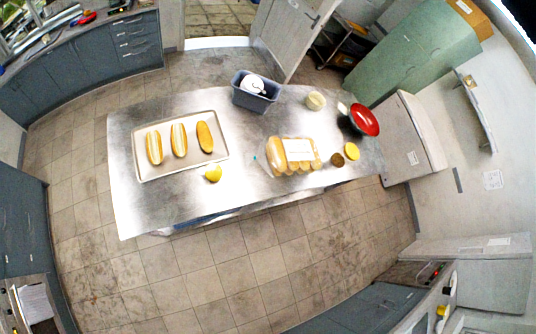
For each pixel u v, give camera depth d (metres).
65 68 0.840
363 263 1.959
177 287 1.506
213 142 0.726
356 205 1.994
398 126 1.578
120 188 0.654
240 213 1.475
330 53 1.983
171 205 0.699
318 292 1.795
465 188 1.331
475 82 0.584
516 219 0.656
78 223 1.325
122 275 1.400
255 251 1.683
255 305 1.643
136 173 0.657
